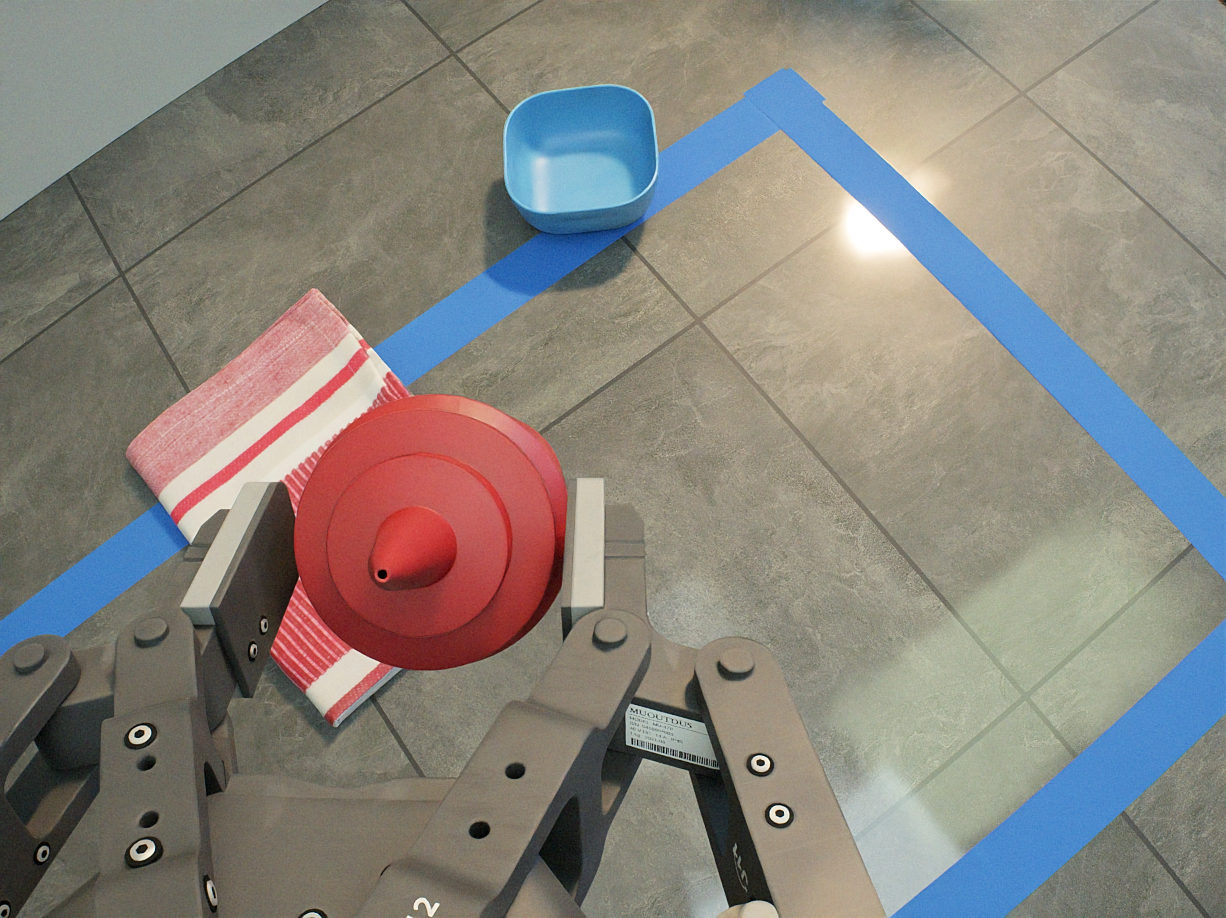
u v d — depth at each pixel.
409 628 0.158
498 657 0.529
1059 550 0.517
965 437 0.544
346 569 0.157
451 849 0.102
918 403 0.554
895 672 0.505
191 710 0.120
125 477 0.590
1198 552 0.508
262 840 0.110
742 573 0.531
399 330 0.604
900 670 0.505
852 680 0.506
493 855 0.102
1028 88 0.621
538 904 0.103
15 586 0.572
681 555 0.538
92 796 0.140
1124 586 0.507
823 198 0.606
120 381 0.614
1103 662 0.495
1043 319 0.564
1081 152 0.601
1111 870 0.459
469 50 0.678
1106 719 0.485
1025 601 0.510
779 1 0.666
